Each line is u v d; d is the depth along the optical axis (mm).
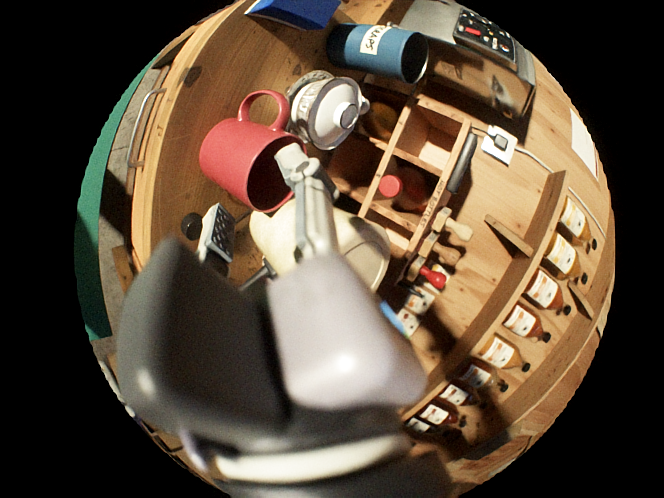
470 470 846
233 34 155
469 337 609
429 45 322
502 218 597
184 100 175
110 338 825
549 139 454
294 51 245
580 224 371
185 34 236
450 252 428
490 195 602
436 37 279
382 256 262
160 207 225
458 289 698
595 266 419
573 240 476
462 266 681
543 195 492
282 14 152
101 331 247
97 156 146
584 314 414
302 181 86
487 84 363
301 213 73
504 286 551
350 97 294
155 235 234
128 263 783
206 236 103
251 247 416
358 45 253
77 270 154
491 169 584
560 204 359
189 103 183
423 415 661
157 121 214
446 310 726
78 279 158
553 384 391
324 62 300
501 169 569
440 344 753
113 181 640
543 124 449
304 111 269
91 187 163
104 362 686
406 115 371
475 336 560
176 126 188
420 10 260
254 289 52
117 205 726
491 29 180
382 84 457
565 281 509
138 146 606
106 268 758
